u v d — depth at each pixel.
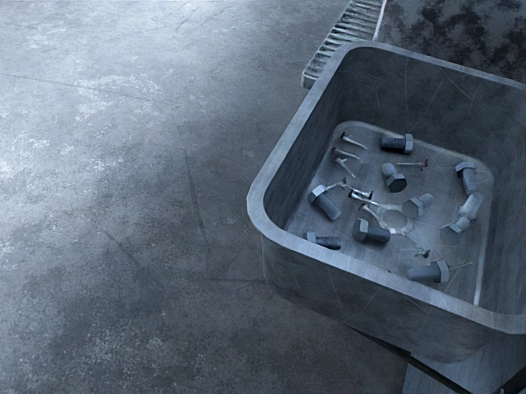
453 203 0.755
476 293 0.645
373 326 0.572
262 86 2.087
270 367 1.260
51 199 1.576
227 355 1.272
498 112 0.761
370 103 0.838
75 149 1.738
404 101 0.811
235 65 2.178
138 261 1.444
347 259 0.489
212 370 1.243
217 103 1.983
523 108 0.734
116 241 1.486
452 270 0.661
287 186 0.640
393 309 0.525
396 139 0.815
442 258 0.681
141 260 1.447
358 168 0.790
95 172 1.671
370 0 1.285
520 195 0.652
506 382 0.611
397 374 1.275
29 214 1.528
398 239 0.697
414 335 0.548
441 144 0.833
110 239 1.489
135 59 2.146
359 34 1.157
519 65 0.816
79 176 1.653
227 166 1.743
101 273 1.407
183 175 1.696
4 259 1.412
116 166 1.698
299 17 2.522
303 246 0.495
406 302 0.504
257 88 2.075
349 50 0.760
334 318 0.597
